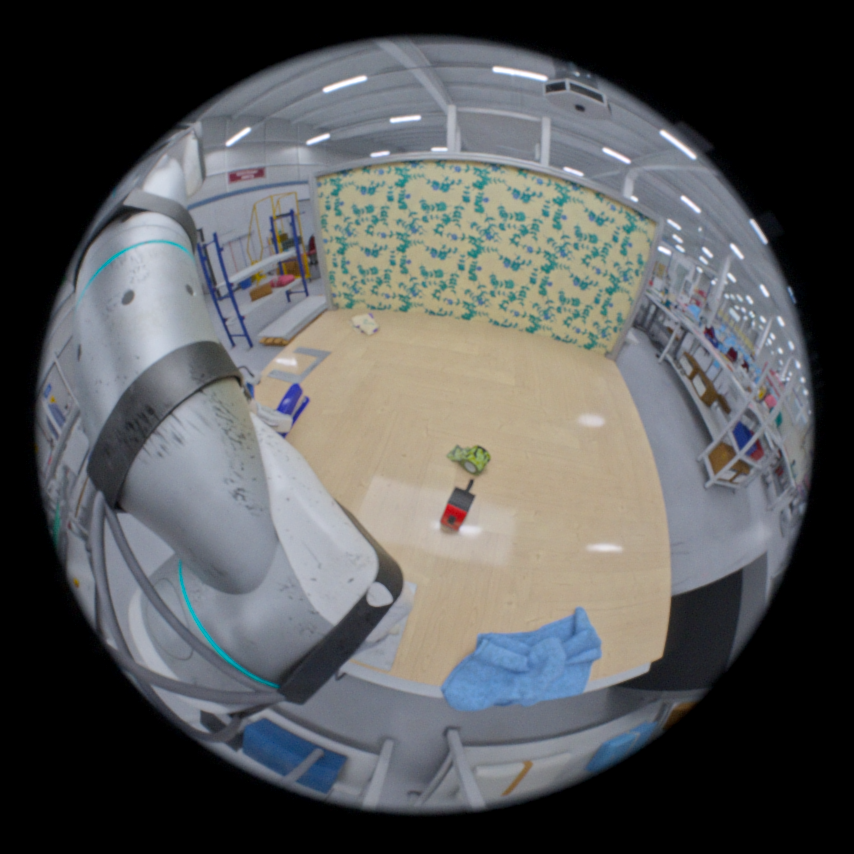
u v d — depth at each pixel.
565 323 0.950
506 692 0.232
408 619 0.373
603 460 0.603
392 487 0.562
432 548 0.472
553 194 0.536
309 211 5.761
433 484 0.569
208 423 0.070
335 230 0.853
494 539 0.481
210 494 0.063
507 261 0.827
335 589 0.079
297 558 0.079
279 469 0.094
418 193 0.676
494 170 0.531
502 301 0.975
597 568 0.410
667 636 0.351
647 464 0.584
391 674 0.291
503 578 0.424
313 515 0.089
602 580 0.389
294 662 0.061
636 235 0.500
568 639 0.309
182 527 0.053
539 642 0.306
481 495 0.550
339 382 0.799
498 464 0.604
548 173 0.466
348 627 0.076
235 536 0.067
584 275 0.749
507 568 0.438
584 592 0.379
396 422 0.688
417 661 0.314
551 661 0.252
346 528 0.095
